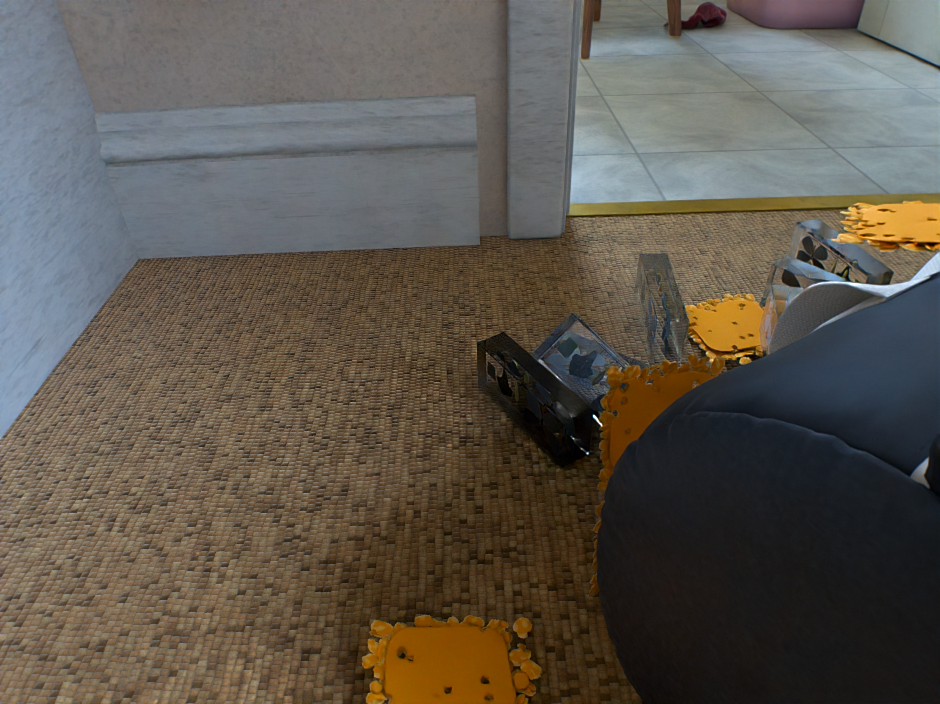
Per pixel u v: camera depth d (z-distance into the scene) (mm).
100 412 567
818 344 257
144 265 775
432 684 358
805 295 351
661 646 290
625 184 913
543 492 481
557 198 758
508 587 419
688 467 242
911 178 905
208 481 500
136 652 391
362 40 665
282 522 466
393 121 705
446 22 656
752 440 215
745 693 243
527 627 392
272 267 760
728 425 225
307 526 463
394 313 675
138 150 709
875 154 978
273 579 429
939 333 222
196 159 719
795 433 202
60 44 640
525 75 674
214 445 530
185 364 618
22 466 518
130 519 472
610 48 1547
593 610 404
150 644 395
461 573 429
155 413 564
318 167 724
